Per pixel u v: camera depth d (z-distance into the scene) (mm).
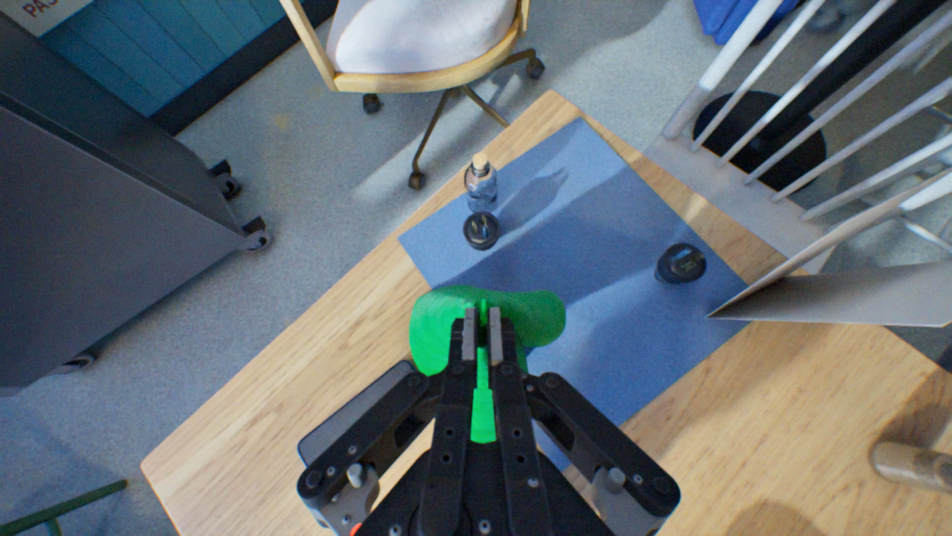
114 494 1096
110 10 1095
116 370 1205
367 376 415
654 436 376
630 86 1371
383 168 1349
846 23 1378
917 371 375
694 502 357
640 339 403
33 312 881
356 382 414
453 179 480
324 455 126
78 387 1198
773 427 371
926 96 496
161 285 1067
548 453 377
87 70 1150
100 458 1129
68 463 1132
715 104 1311
